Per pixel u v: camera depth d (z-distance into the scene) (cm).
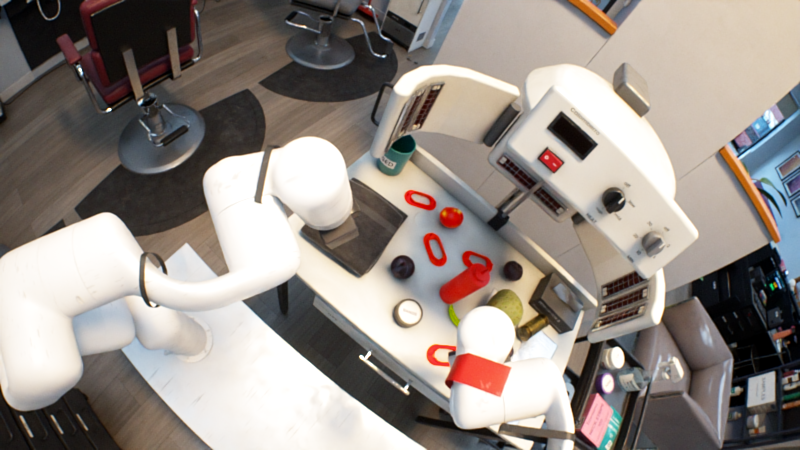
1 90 117.5
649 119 78.2
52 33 133.4
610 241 39.1
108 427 90.8
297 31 241.8
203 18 220.3
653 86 71.4
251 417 69.2
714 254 84.9
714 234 81.5
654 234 34.5
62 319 19.2
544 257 90.7
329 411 76.0
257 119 186.1
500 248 94.5
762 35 39.0
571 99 34.0
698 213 82.6
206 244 144.3
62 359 17.4
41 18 116.4
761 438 106.0
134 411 99.2
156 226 138.3
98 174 137.7
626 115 44.4
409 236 86.7
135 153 148.1
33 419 48.3
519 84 99.8
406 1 234.5
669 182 42.2
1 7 80.1
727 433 147.9
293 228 77.7
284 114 195.2
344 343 144.5
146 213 138.9
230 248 27.5
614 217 37.3
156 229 138.0
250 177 28.7
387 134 69.0
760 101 49.2
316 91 211.8
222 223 27.8
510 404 31.6
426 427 136.3
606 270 77.6
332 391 78.7
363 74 235.1
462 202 97.2
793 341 179.0
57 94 146.0
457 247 89.9
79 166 134.8
